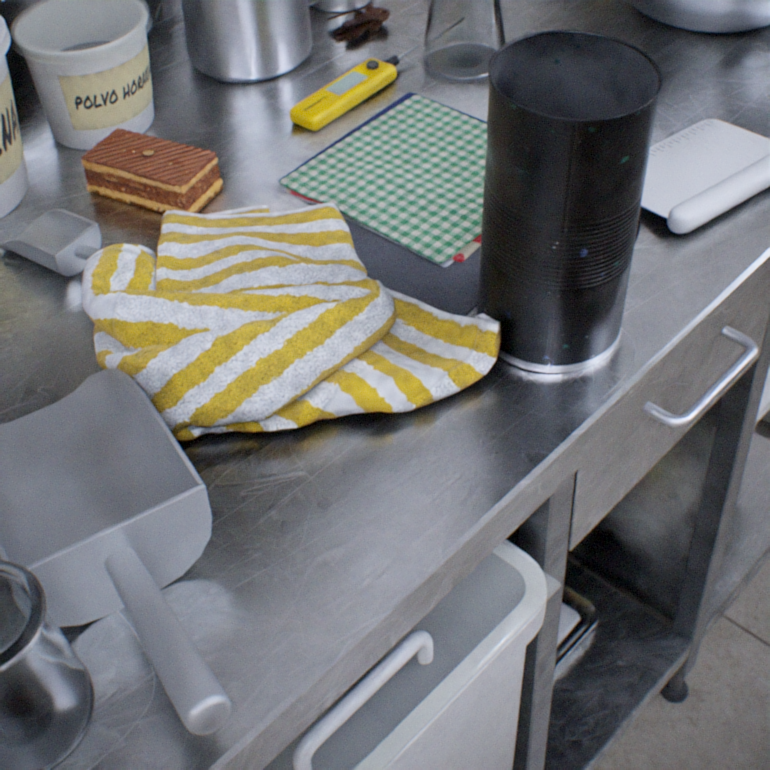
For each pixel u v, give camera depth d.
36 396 0.779
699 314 0.812
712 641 1.600
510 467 0.714
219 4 1.024
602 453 0.909
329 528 0.685
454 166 0.953
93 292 0.782
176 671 0.548
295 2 1.052
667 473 1.323
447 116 1.011
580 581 1.509
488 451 0.725
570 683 1.398
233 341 0.723
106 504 0.702
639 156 0.678
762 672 1.559
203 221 0.900
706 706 1.526
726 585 1.493
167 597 0.652
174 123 1.032
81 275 0.875
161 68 1.109
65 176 0.977
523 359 0.772
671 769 1.462
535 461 0.717
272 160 0.980
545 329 0.749
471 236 0.877
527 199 0.689
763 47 1.091
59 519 0.695
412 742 0.793
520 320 0.752
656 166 0.940
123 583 0.600
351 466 0.720
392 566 0.662
